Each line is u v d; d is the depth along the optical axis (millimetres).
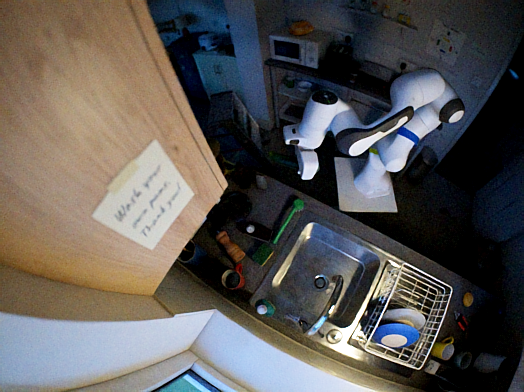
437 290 693
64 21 70
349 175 1108
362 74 1309
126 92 172
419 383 516
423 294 721
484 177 1867
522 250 793
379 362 614
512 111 2427
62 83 103
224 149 2360
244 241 925
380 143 759
